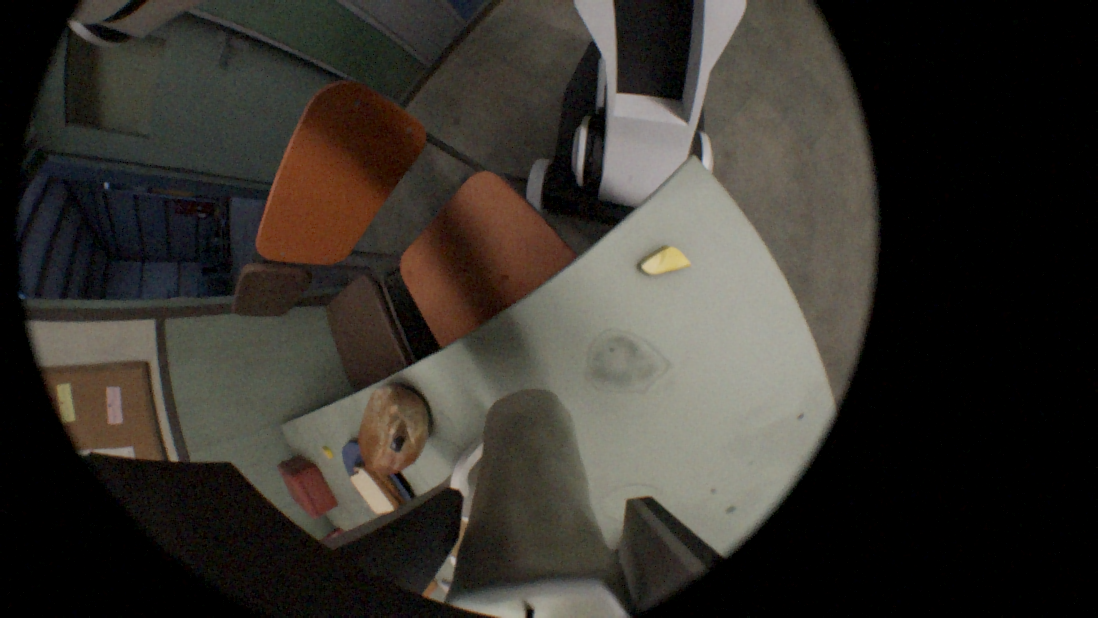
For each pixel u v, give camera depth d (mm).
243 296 575
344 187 403
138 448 227
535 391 112
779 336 71
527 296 192
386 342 705
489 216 534
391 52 1030
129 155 640
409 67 1150
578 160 305
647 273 139
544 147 899
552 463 58
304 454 506
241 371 676
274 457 540
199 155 953
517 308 195
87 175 663
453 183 1142
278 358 823
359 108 315
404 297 1284
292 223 401
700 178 118
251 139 1115
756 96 400
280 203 360
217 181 1171
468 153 1103
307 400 786
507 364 195
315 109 285
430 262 621
